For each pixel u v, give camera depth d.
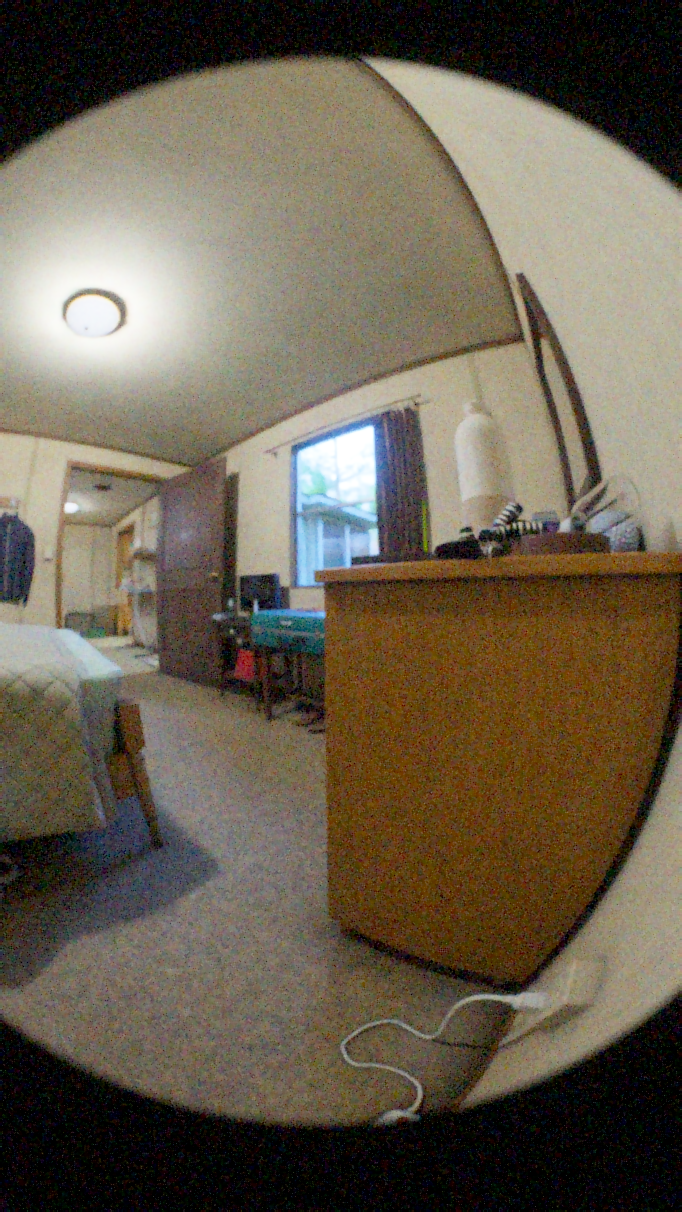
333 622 0.453
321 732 1.720
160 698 2.174
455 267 0.852
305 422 2.258
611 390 0.311
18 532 1.830
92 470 2.397
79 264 0.590
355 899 0.418
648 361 0.160
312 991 0.284
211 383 1.827
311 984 0.304
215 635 2.344
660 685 0.192
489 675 0.317
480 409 0.514
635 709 0.208
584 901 0.185
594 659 0.244
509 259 0.587
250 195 0.510
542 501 1.293
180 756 1.343
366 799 0.414
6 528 1.737
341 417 2.045
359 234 0.739
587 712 0.244
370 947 0.407
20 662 0.551
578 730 0.248
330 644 0.456
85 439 2.227
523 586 0.295
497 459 0.483
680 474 0.174
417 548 1.696
